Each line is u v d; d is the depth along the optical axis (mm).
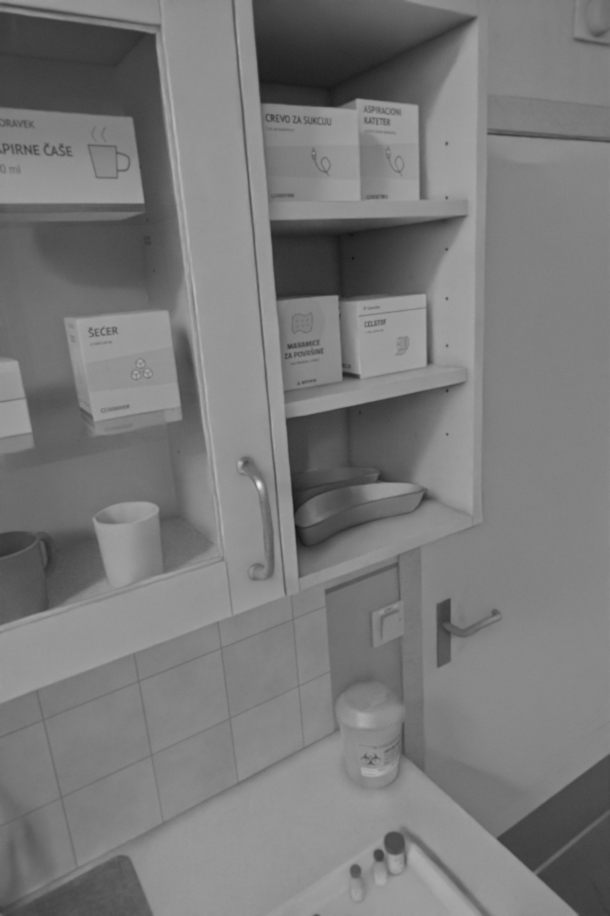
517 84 1199
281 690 1193
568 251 1385
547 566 1602
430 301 870
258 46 754
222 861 1029
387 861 985
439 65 771
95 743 1004
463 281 812
